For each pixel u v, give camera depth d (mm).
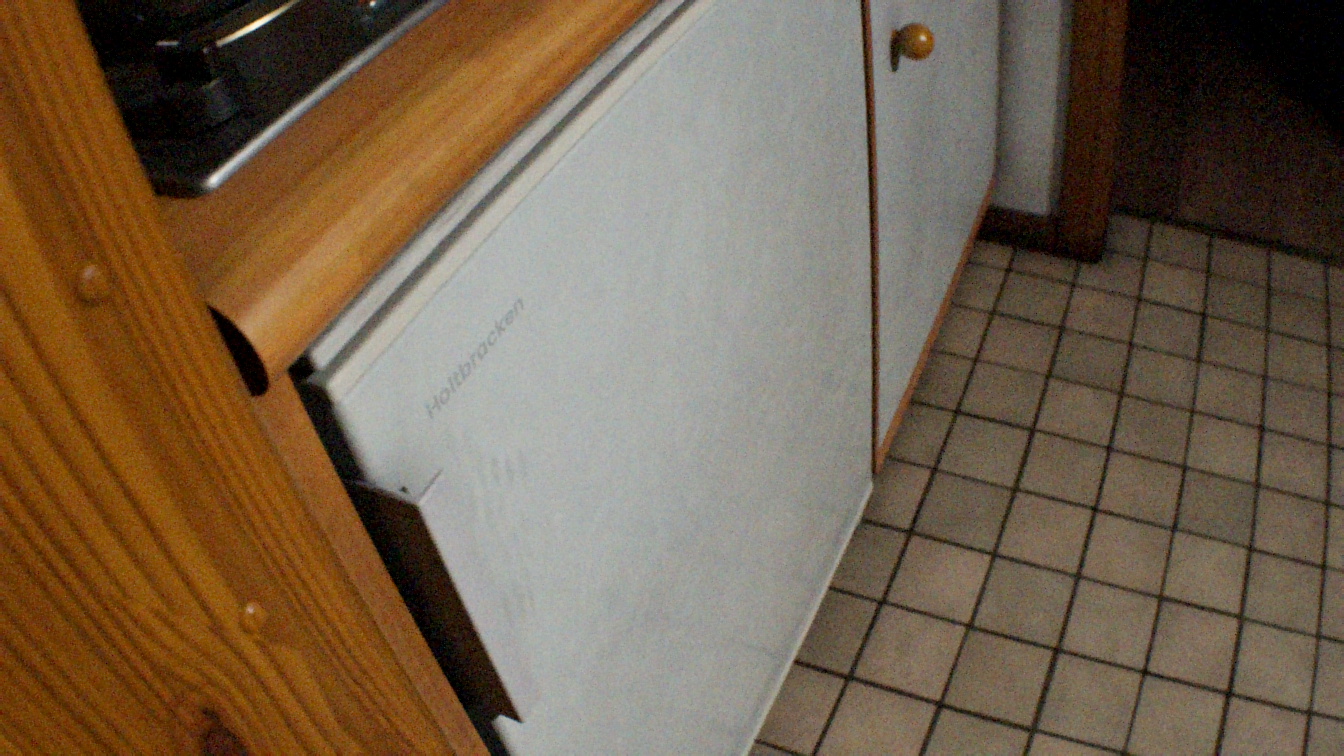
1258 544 1144
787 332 791
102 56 448
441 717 480
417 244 389
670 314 599
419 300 394
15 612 226
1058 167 1492
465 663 475
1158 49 2032
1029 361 1430
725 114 606
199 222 334
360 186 339
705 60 567
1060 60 1371
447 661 485
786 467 866
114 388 245
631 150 516
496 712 503
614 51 482
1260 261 1506
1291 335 1382
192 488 277
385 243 345
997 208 1591
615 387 558
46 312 221
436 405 420
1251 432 1269
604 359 540
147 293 248
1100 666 1078
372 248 339
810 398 884
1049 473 1284
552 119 449
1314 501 1170
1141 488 1241
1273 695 1000
